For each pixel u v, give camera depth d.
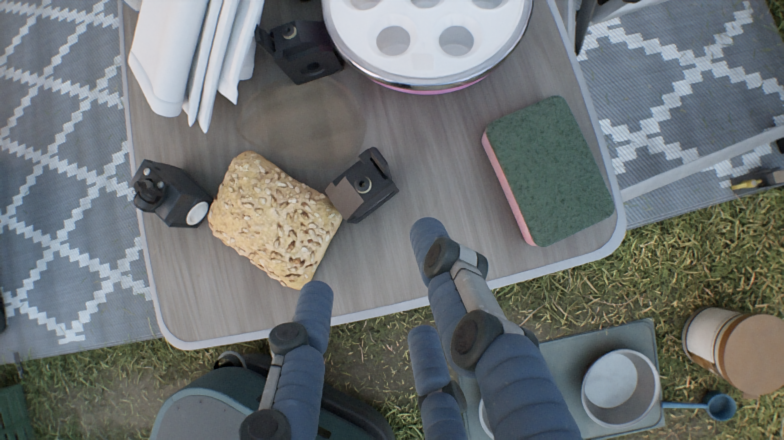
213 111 0.325
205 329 0.315
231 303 0.312
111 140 0.919
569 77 0.283
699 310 0.687
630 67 0.741
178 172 0.311
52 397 0.912
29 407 0.927
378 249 0.297
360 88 0.307
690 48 0.722
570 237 0.277
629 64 0.741
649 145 0.727
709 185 0.703
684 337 0.688
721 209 0.701
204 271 0.318
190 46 0.249
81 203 0.925
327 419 0.625
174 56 0.247
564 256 0.276
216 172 0.321
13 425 0.869
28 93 0.983
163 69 0.252
